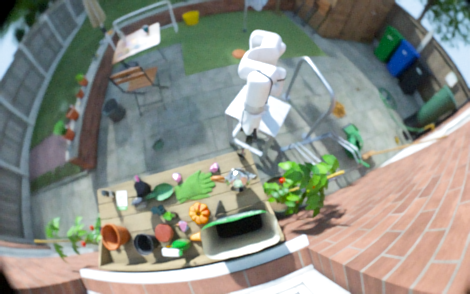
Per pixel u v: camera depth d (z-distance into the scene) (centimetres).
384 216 41.2
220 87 215.5
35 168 145.4
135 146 181.1
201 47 250.7
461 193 12.7
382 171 130.8
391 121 210.8
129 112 199.6
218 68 229.8
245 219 77.5
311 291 33.8
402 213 33.6
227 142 186.2
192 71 227.4
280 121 122.2
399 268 14.7
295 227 90.5
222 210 79.8
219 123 194.8
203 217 75.2
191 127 192.1
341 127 199.2
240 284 47.1
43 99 191.9
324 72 238.5
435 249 10.2
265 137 189.8
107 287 39.3
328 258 36.8
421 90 214.3
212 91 212.6
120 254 65.8
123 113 195.0
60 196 145.2
